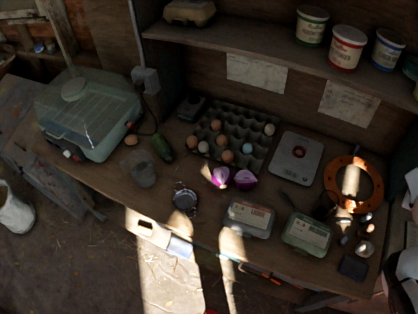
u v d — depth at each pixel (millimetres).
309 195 891
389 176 895
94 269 1531
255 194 902
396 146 906
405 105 555
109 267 1544
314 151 981
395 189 794
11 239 1615
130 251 1614
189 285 1485
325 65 630
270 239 805
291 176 918
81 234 1677
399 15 554
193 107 1091
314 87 905
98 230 1698
